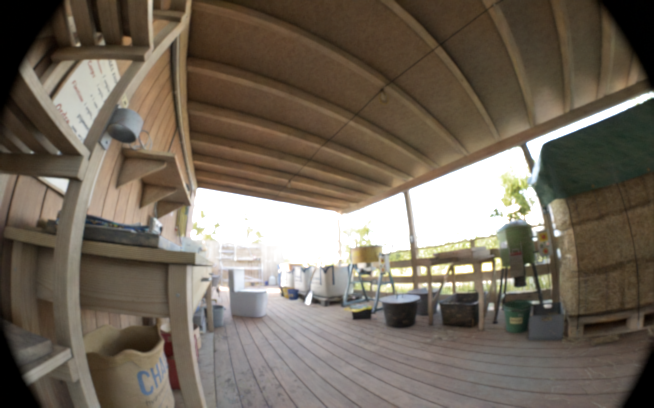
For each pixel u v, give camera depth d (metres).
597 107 0.706
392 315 2.081
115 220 0.678
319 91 1.735
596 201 0.605
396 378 0.999
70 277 0.136
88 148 0.177
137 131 0.250
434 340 1.489
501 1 0.533
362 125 2.088
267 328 2.208
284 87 1.592
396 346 1.525
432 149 2.656
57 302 0.103
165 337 0.807
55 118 0.075
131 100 0.588
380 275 3.079
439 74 1.400
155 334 0.500
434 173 2.968
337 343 1.742
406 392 0.832
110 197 0.609
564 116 1.141
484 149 2.211
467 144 2.417
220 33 0.977
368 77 1.422
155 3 0.218
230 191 3.912
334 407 0.763
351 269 3.805
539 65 0.880
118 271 0.296
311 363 1.317
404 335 1.766
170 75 0.942
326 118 2.138
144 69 0.262
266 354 1.447
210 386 0.628
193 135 2.083
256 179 3.647
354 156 2.766
